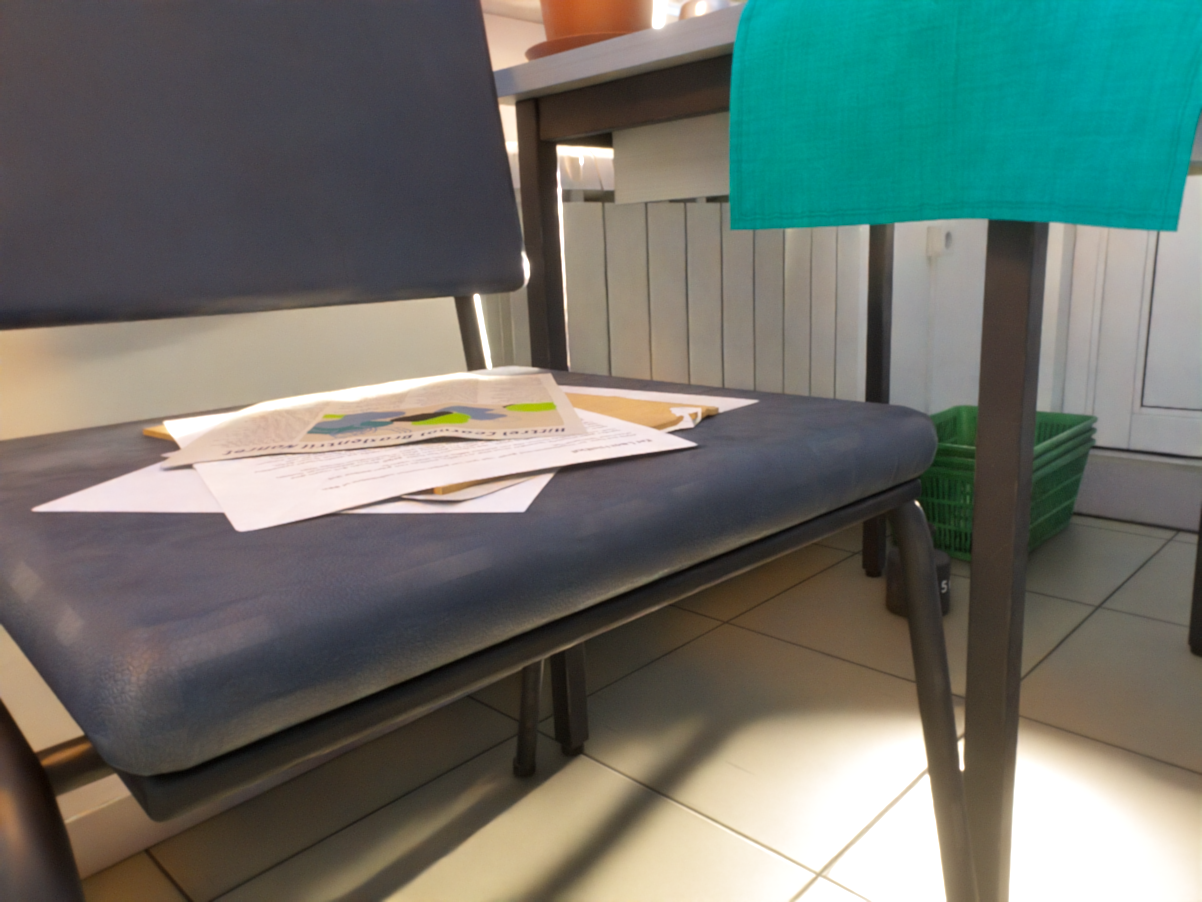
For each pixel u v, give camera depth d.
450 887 0.834
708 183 0.878
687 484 0.394
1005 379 0.609
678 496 0.386
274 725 0.271
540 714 1.132
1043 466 1.543
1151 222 0.464
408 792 0.983
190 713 0.250
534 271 0.917
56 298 0.557
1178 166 0.449
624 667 1.247
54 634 0.279
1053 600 1.411
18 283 0.544
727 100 0.725
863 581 1.520
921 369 2.053
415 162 0.726
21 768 0.279
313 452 0.458
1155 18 0.459
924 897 0.796
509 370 0.780
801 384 1.485
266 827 0.937
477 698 1.181
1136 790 0.935
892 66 0.583
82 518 0.373
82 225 0.568
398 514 0.356
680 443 0.448
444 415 0.523
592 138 0.940
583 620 0.364
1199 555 1.189
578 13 0.827
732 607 1.435
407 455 0.439
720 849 0.868
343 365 1.008
